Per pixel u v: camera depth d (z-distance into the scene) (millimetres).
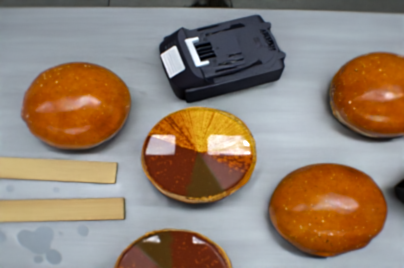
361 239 525
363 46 627
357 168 590
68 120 545
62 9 637
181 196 532
